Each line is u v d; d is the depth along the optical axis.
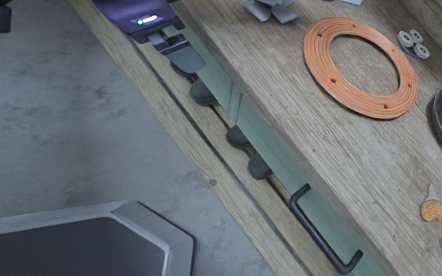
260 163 0.859
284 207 0.886
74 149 0.736
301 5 0.444
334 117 0.344
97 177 0.732
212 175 0.811
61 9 0.913
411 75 0.505
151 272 0.544
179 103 0.973
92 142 0.767
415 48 0.588
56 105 0.765
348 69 0.422
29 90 0.748
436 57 0.684
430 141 0.448
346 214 0.289
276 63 0.336
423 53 0.587
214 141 0.870
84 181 0.713
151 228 0.592
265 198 0.866
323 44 0.391
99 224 0.538
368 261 0.357
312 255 0.855
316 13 0.458
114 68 0.909
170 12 0.242
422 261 0.300
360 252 0.353
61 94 0.786
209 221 0.829
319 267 0.847
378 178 0.331
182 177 0.851
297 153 0.296
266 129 0.368
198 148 0.829
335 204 0.295
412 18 0.741
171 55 0.272
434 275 0.299
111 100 0.852
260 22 0.361
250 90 0.298
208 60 0.386
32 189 0.651
